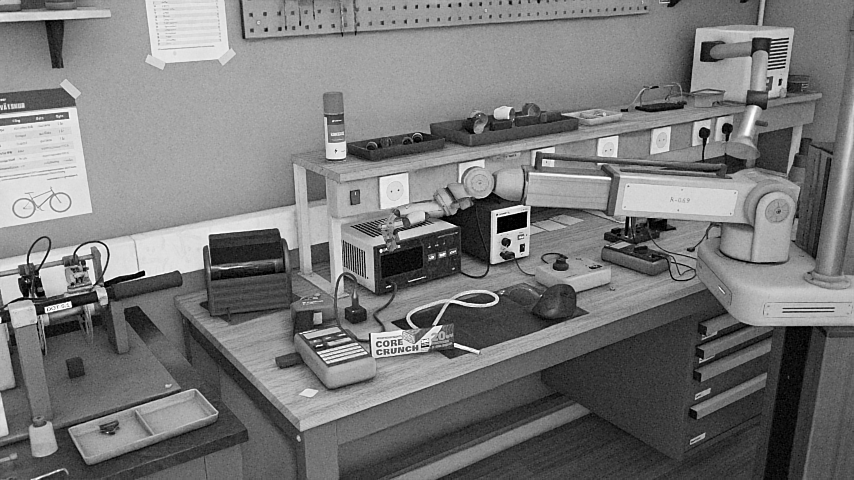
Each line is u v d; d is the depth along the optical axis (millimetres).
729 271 1768
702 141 2667
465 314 1941
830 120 3025
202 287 2131
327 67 2168
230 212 2120
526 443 2638
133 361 1707
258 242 1932
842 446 1881
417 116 2376
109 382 1622
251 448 2353
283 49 2083
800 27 3050
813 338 1853
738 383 2465
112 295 1500
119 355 1735
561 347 1892
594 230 2540
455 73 2412
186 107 1980
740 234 1801
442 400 1717
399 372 1672
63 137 1837
